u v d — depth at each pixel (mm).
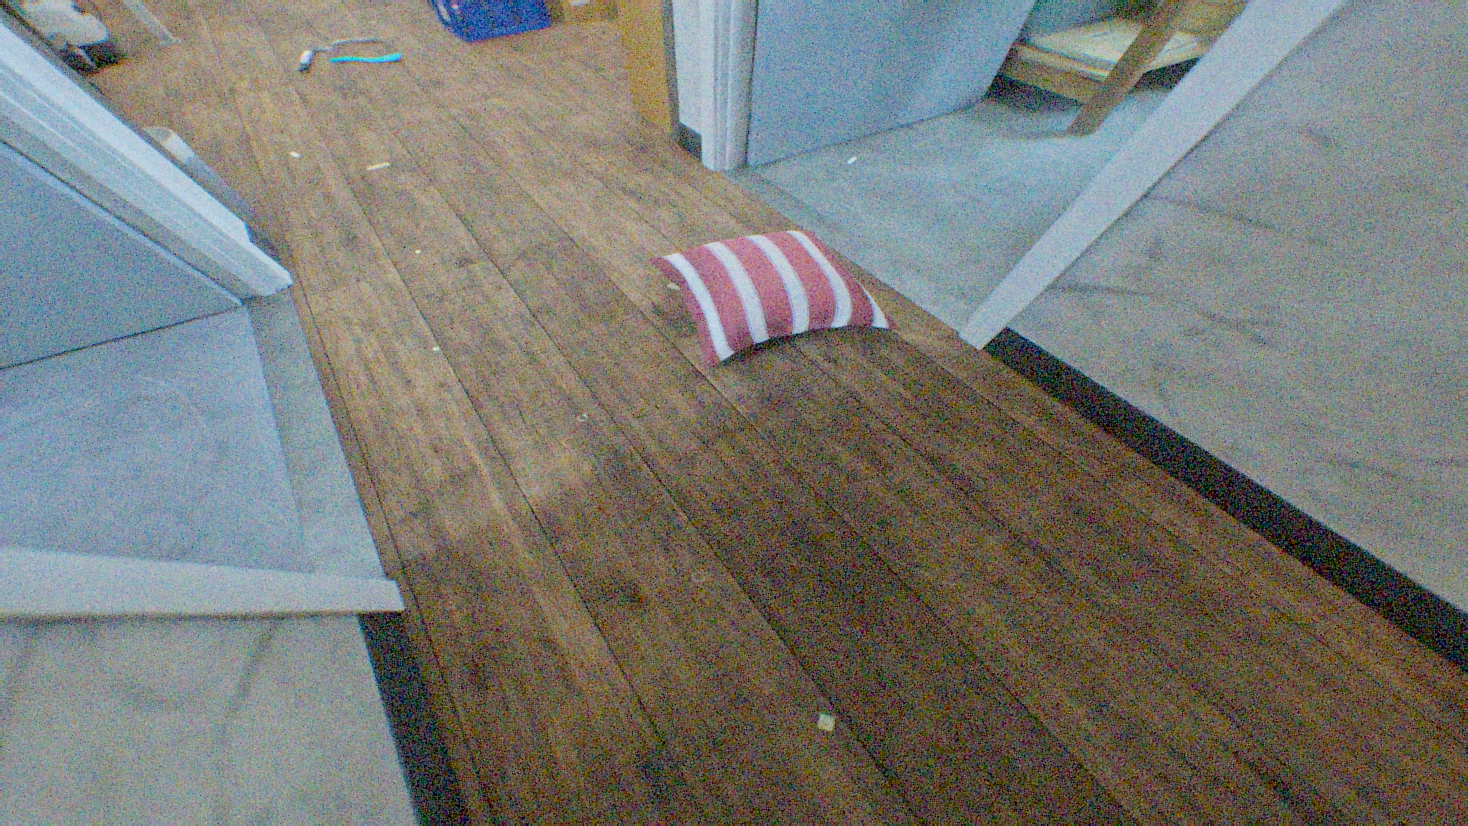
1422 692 684
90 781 326
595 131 1743
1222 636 730
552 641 735
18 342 1039
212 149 1689
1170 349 773
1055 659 714
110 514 866
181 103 1921
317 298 1212
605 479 899
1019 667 708
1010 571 791
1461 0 420
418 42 2314
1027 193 1469
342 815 470
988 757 645
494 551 819
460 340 1119
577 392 1023
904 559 805
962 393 1012
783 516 852
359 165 1611
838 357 1076
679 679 703
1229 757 642
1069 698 684
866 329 1128
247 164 1623
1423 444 600
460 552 819
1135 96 1875
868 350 1088
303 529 847
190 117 1844
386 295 1216
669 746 655
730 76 1292
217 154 1667
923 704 681
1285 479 747
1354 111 499
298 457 934
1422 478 619
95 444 956
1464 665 693
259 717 458
